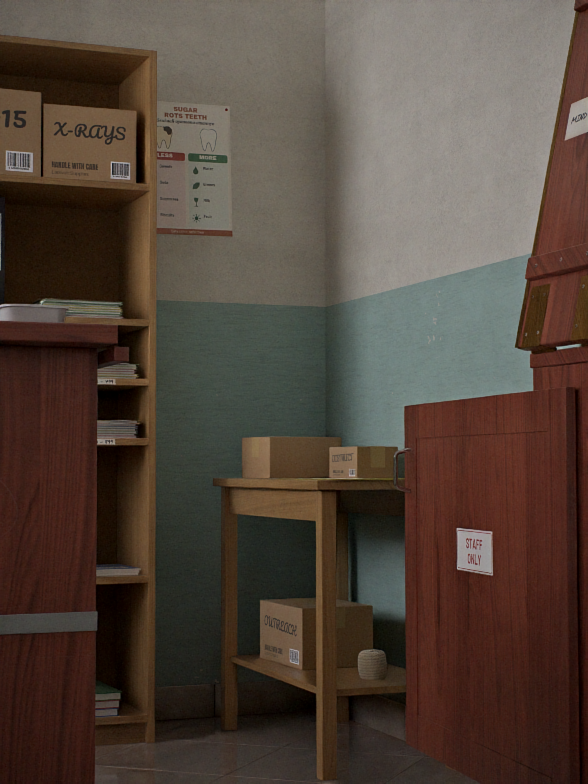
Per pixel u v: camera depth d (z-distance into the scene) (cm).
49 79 457.8
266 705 474.7
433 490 342.1
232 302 478.2
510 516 299.7
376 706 444.8
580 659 274.4
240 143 481.7
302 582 482.3
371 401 454.7
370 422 455.1
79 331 230.4
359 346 463.8
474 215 394.9
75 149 428.4
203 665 469.1
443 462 336.1
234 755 405.8
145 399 431.3
